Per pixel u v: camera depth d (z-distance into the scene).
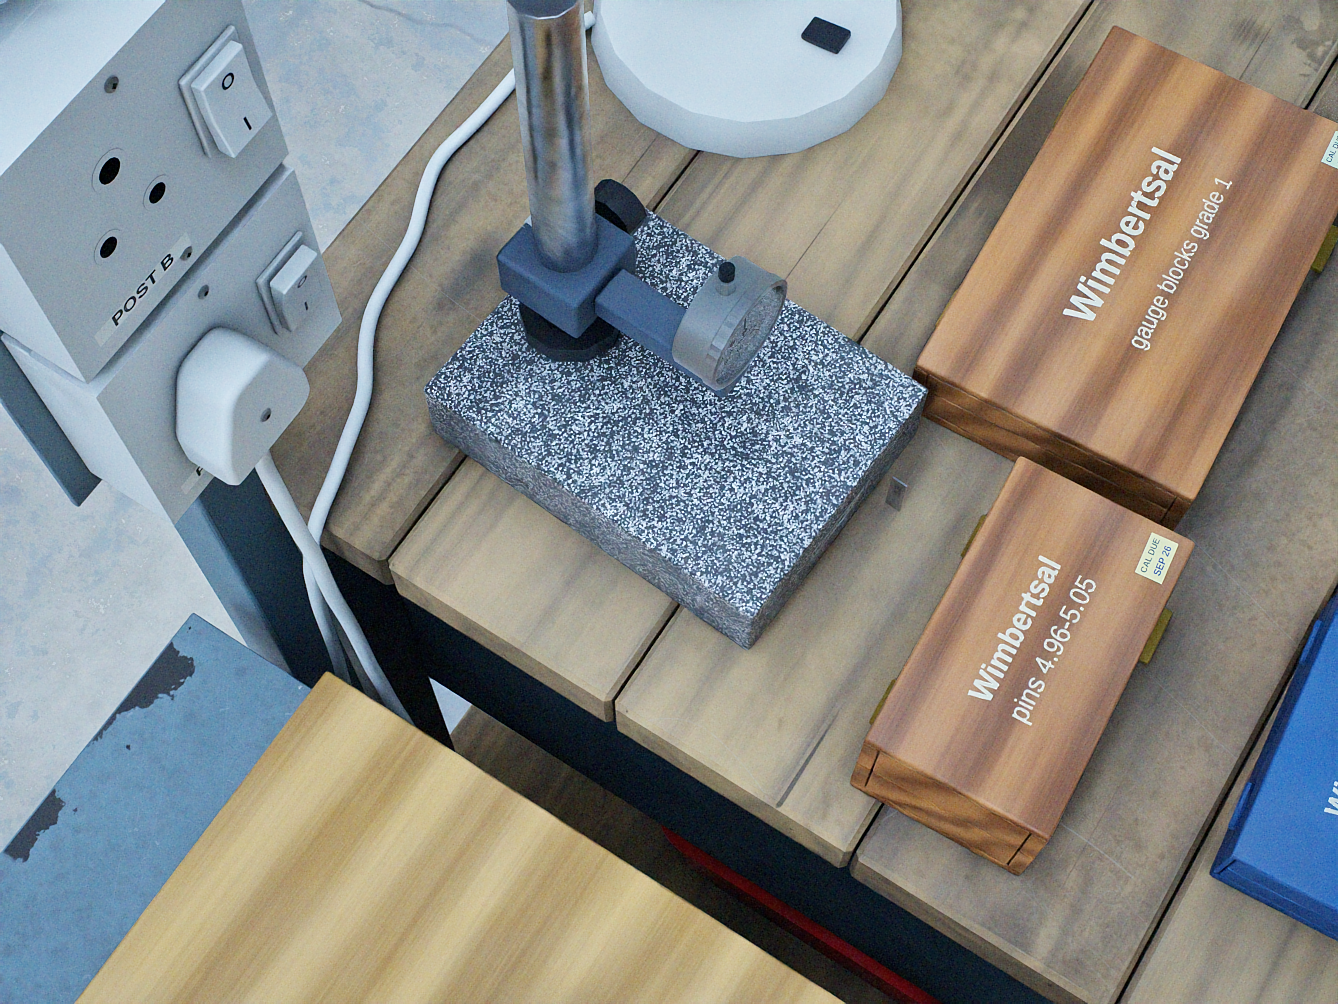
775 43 1.017
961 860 0.859
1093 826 0.867
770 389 0.902
